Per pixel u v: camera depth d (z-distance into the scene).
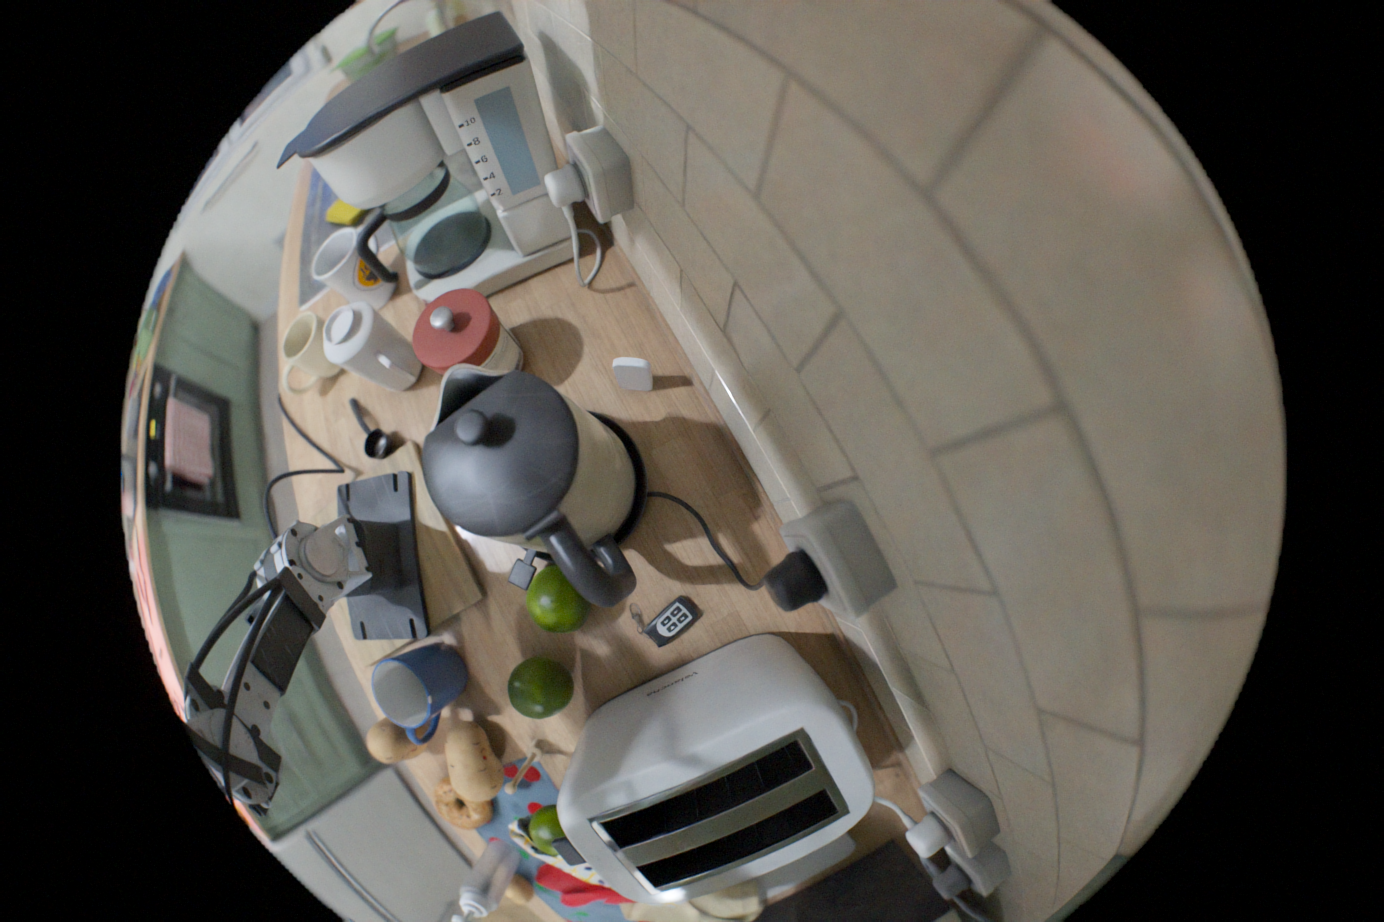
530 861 0.370
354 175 0.241
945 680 0.237
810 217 0.153
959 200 0.088
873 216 0.122
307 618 0.228
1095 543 0.094
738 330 0.295
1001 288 0.093
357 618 0.394
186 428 0.676
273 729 0.678
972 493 0.147
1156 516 0.068
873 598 0.247
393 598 0.405
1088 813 0.101
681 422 0.490
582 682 0.429
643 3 0.133
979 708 0.203
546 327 0.501
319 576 0.268
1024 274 0.083
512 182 0.351
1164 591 0.068
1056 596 0.118
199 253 0.661
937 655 0.235
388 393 0.470
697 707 0.309
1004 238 0.083
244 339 1.189
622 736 0.306
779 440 0.334
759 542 0.472
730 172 0.186
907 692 0.319
